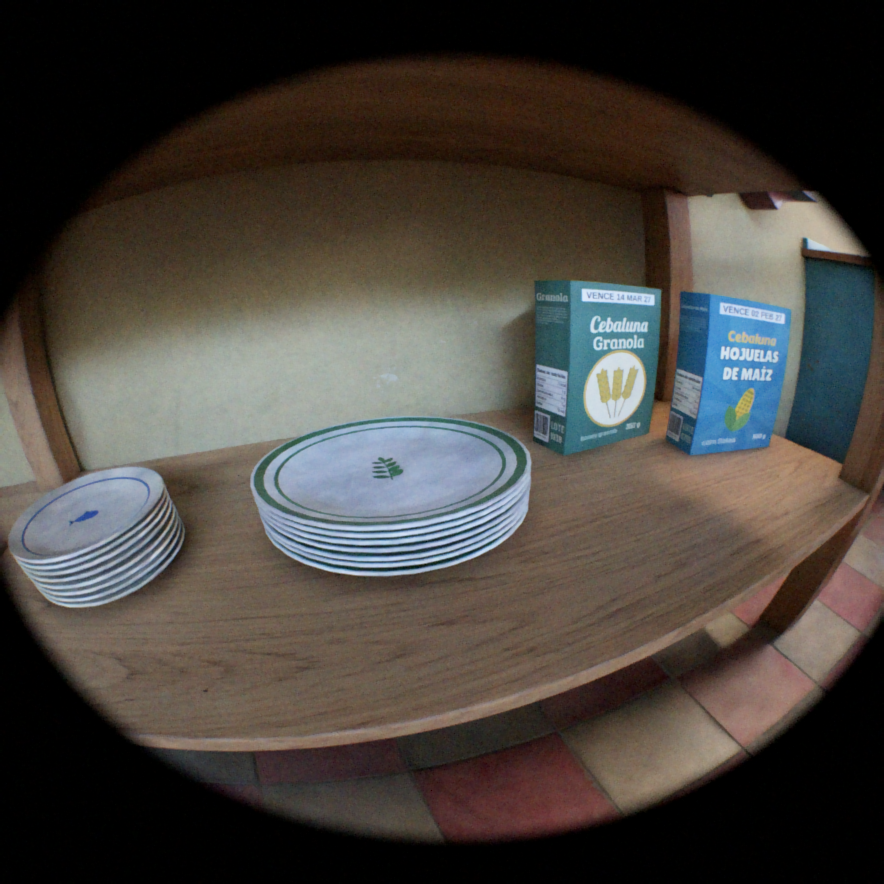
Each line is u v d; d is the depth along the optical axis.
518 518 0.338
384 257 0.558
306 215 0.488
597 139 0.363
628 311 0.467
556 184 0.568
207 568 0.306
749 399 0.470
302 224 0.494
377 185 0.496
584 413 0.501
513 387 0.726
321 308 0.566
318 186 0.470
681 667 0.483
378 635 0.245
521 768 0.351
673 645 0.532
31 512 0.251
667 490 0.415
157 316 0.480
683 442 0.511
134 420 0.533
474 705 0.188
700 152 0.330
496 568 0.313
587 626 0.244
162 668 0.190
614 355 0.486
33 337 0.365
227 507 0.410
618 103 0.242
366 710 0.183
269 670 0.207
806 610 0.483
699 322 0.432
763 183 0.371
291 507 0.298
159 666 0.191
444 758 0.375
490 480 0.341
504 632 0.245
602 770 0.328
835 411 0.916
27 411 0.380
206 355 0.537
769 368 0.451
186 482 0.470
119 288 0.434
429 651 0.231
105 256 0.398
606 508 0.390
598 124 0.311
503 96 0.259
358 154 0.435
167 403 0.544
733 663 0.460
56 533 0.239
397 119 0.319
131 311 0.459
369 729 0.170
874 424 0.329
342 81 0.206
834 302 0.801
